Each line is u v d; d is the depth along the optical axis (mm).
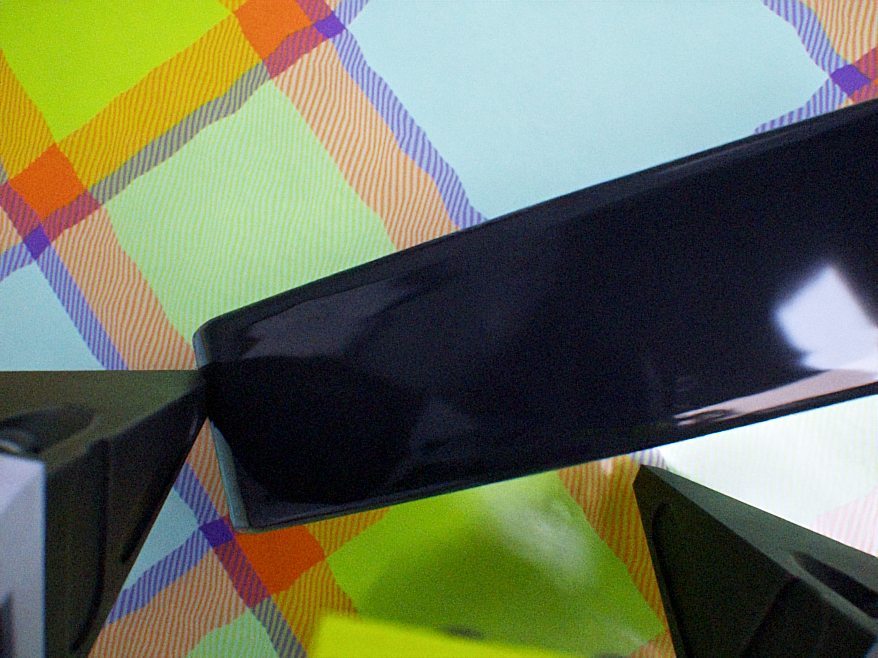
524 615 148
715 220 89
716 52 154
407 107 160
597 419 92
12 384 87
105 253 166
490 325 97
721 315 89
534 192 155
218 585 156
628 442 91
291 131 163
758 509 115
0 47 174
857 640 70
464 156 158
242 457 111
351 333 104
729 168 89
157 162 166
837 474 143
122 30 170
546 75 158
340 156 161
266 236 162
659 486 123
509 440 96
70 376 98
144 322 163
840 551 99
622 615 146
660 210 91
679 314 90
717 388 88
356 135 161
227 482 116
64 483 66
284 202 162
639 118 154
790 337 87
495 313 97
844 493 143
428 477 99
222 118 165
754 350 87
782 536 100
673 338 90
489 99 158
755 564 90
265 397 110
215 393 115
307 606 153
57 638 73
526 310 95
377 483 102
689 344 89
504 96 158
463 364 98
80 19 172
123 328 163
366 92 162
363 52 163
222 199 164
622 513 147
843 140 87
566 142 156
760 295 88
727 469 146
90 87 170
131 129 168
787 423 145
